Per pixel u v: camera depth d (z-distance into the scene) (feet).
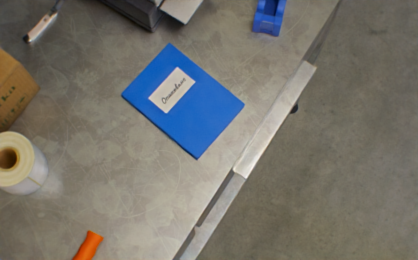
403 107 7.277
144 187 4.131
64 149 4.200
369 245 6.877
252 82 4.313
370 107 7.279
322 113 7.264
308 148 7.159
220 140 4.210
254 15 4.440
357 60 7.428
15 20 4.442
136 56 4.366
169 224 4.069
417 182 7.052
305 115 7.259
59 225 4.071
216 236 6.912
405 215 6.958
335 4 4.459
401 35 7.507
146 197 4.114
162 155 4.186
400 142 7.171
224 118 4.201
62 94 4.298
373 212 6.969
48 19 4.407
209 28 4.417
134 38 4.401
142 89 4.256
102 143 4.209
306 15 4.438
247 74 4.328
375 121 7.236
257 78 4.320
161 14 4.311
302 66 4.611
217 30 4.412
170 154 4.187
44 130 4.234
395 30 7.524
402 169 7.091
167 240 4.043
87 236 3.931
